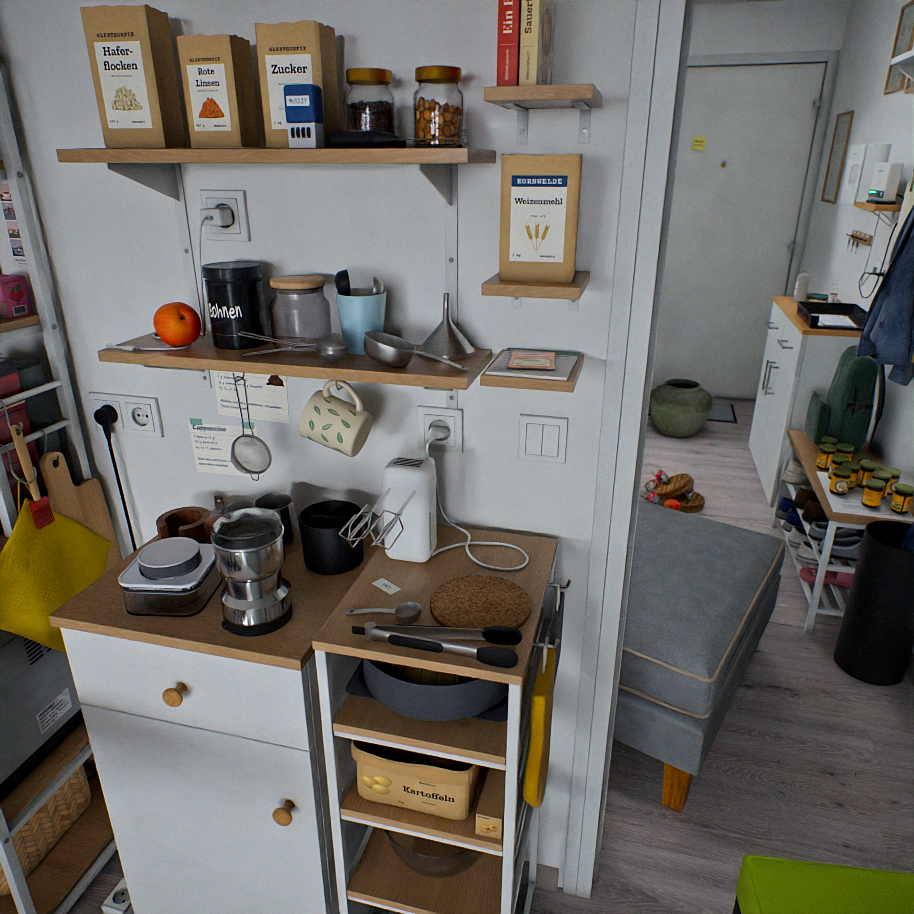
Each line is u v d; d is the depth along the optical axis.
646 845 1.686
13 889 1.374
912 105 2.764
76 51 1.150
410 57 1.026
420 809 1.077
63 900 1.563
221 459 1.382
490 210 1.078
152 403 1.364
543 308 1.113
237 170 1.156
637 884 1.596
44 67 1.174
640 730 1.733
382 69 0.947
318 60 0.961
